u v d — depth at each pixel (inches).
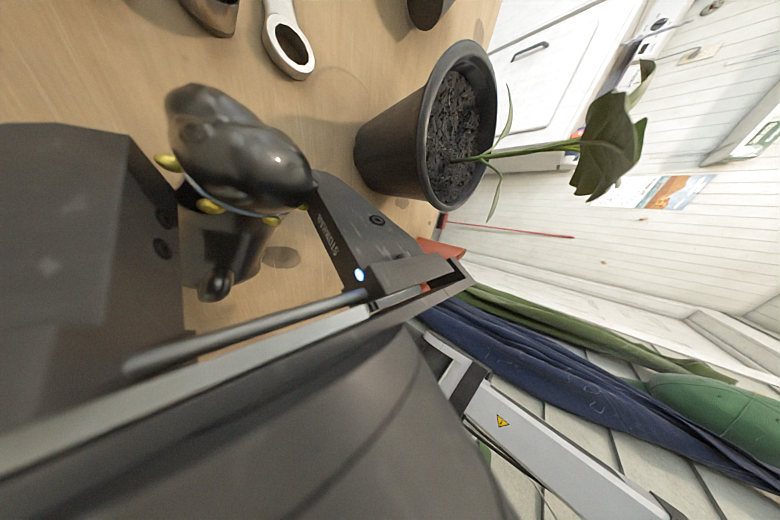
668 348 25.48
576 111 32.94
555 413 15.02
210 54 3.12
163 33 2.75
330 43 4.17
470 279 2.94
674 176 42.05
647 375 20.26
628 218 48.41
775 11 31.57
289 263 5.98
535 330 26.83
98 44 2.47
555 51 32.11
